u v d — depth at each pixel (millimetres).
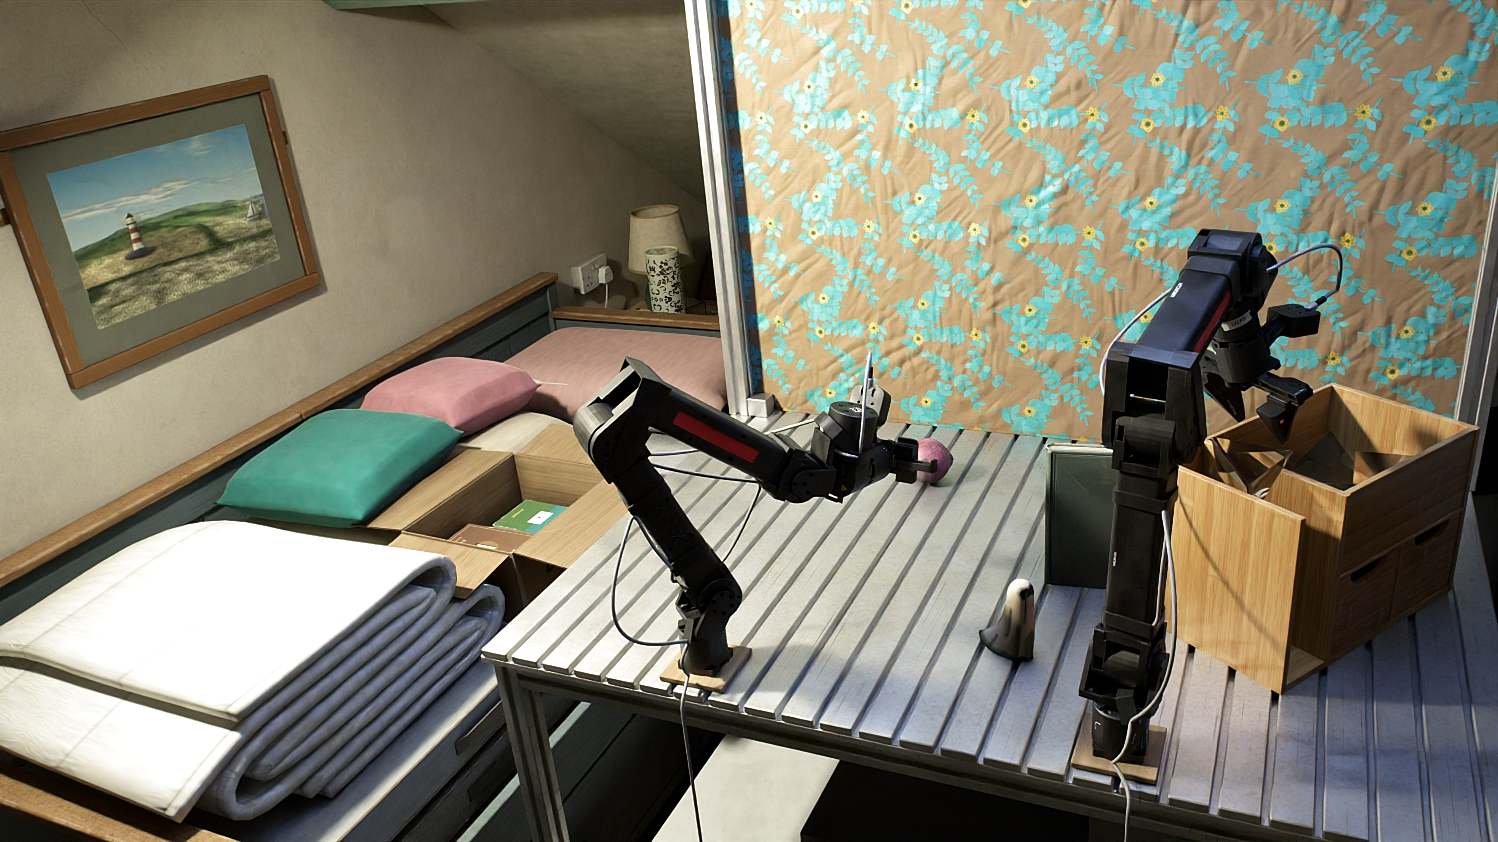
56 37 2059
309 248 2599
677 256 3429
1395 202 1674
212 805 1567
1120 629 1247
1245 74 1685
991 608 1585
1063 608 1571
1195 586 1439
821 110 1968
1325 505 1341
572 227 3556
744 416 2240
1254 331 1341
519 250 3328
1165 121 1755
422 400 2546
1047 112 1819
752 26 1957
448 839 1900
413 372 2660
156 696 1632
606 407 1349
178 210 2300
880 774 1983
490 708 1969
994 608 1585
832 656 1517
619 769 2253
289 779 1656
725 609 1453
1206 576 1418
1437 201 1652
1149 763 1276
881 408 1514
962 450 2028
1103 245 1869
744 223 2116
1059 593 1604
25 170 2020
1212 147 1743
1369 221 1698
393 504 2278
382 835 1753
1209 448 1462
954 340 2042
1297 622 1424
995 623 1573
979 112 1862
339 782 1740
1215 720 1342
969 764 1333
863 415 1438
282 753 1636
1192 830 1258
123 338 2220
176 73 2280
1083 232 1873
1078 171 1837
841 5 1882
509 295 3216
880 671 1479
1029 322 1972
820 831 1875
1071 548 1592
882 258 2034
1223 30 1673
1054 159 1844
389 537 2255
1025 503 1840
